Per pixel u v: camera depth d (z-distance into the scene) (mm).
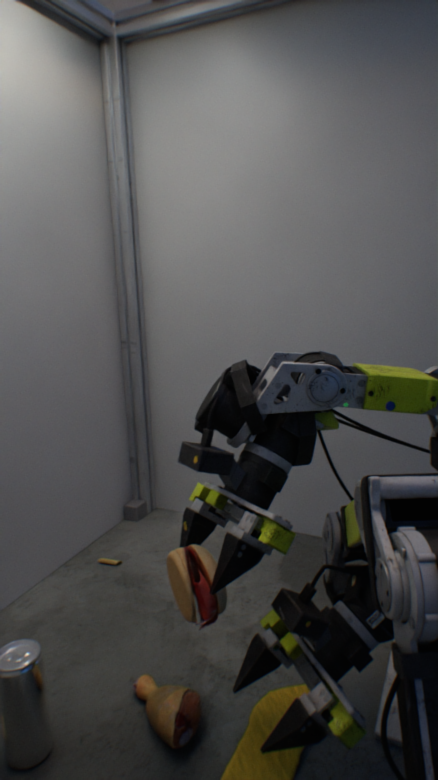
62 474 1017
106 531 1158
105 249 1095
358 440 1029
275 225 1007
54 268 964
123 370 1178
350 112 912
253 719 650
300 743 509
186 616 548
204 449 528
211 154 1030
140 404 1179
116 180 1090
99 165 1061
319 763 601
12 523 909
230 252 1057
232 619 855
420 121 871
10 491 901
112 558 1051
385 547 398
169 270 1122
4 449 883
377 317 965
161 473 1244
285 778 576
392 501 488
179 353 1155
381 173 912
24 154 884
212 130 1019
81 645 807
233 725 655
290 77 940
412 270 924
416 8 840
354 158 925
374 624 551
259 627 833
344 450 1045
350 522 524
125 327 1152
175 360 1163
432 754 357
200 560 548
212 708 682
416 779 338
